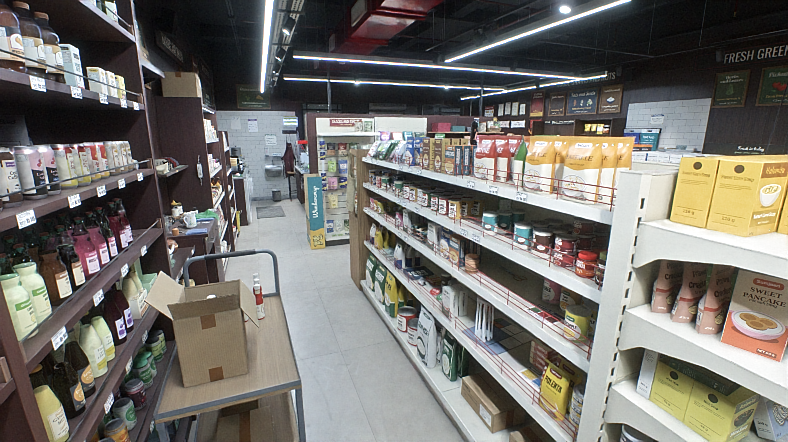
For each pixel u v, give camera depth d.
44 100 1.110
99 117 1.562
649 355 0.943
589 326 1.221
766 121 4.460
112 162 1.353
